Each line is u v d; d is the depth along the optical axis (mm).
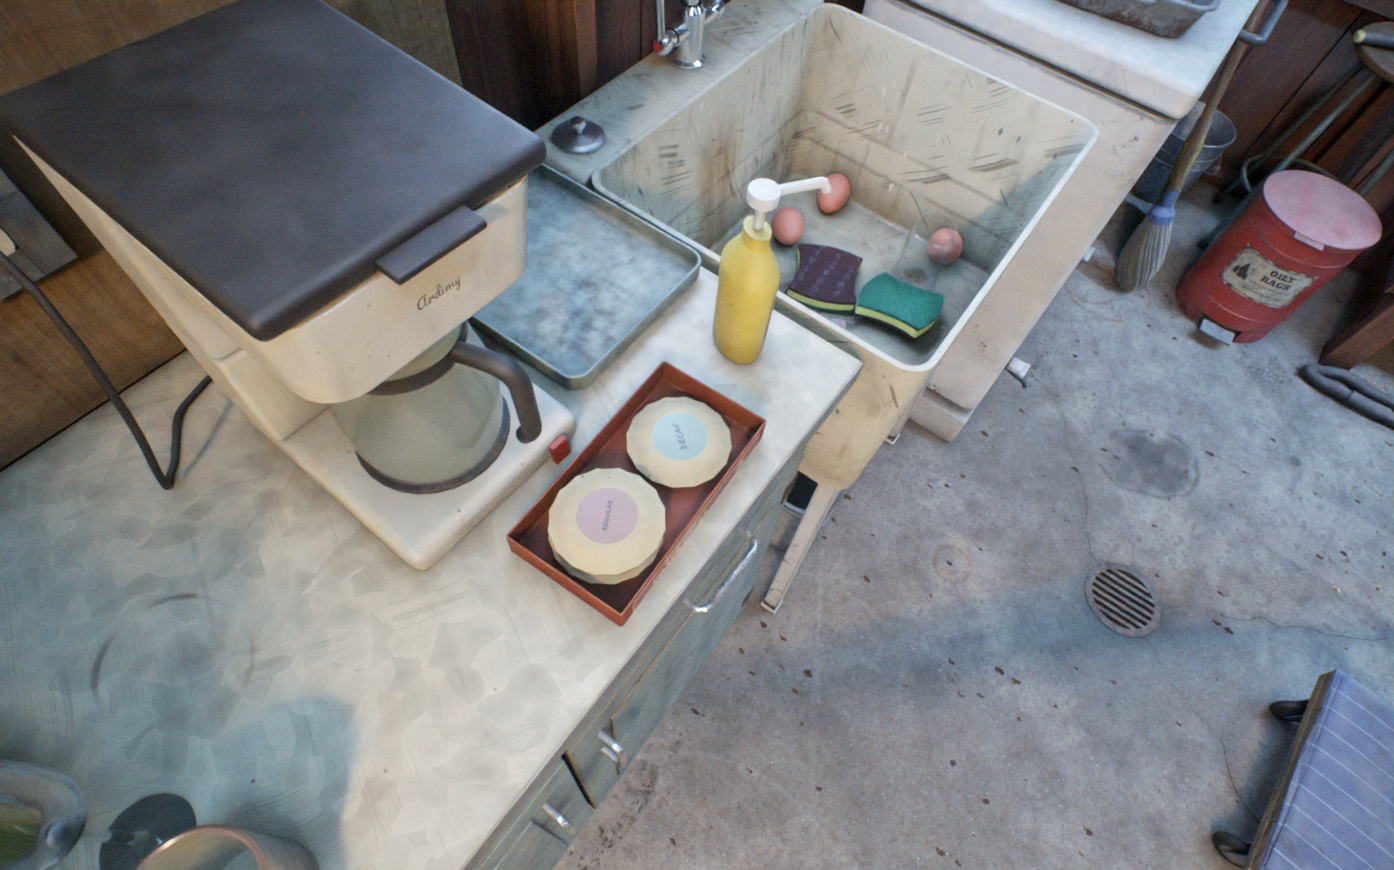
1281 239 1837
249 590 591
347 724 546
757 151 1261
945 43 1196
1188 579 1681
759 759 1398
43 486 622
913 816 1369
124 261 463
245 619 579
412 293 409
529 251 809
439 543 592
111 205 364
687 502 665
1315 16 2102
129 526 610
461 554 622
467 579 612
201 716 540
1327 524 1794
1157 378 1995
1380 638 1645
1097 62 1084
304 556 610
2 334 571
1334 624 1654
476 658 579
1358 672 1598
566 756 774
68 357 621
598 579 607
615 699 782
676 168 1072
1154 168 2305
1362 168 2272
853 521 1684
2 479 622
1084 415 1906
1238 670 1576
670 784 1362
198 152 387
